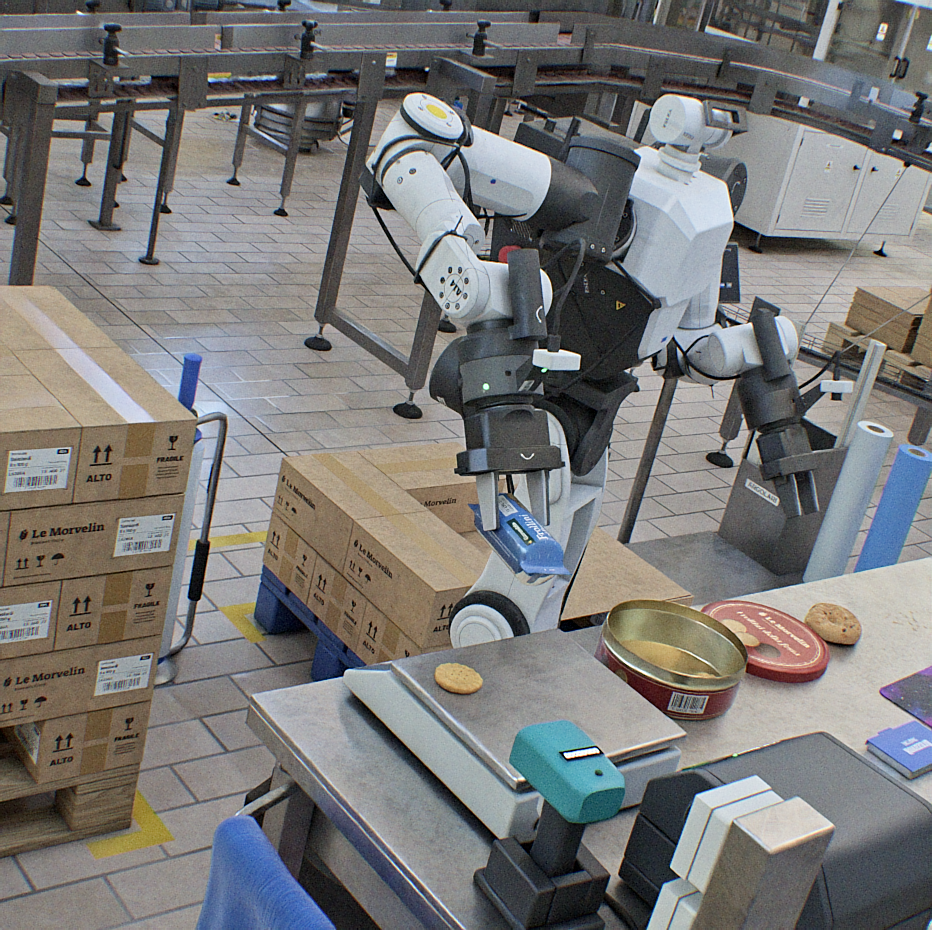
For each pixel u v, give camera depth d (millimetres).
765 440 2132
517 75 4781
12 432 2182
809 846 1120
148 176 6825
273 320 5405
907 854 1378
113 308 5140
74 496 2301
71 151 6928
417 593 2962
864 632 2160
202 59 4081
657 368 2400
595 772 1346
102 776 2600
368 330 5048
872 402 6209
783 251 8508
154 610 2501
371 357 5285
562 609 2468
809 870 1141
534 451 1598
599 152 1892
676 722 1810
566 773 1344
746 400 2151
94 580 2397
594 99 5044
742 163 2277
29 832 2588
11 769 2535
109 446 2298
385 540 3062
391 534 3093
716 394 5811
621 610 1935
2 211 5856
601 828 1575
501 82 4779
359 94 4448
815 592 2249
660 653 1959
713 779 1391
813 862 1138
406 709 1609
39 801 2704
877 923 1359
